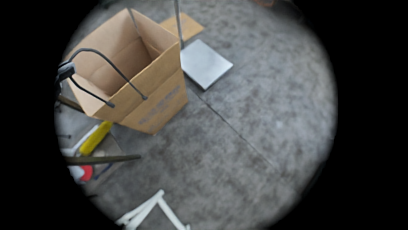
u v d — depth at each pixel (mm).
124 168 1024
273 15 1685
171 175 1009
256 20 1628
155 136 1117
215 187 976
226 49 1439
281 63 1378
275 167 1017
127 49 787
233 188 971
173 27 1552
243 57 1401
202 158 1054
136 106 616
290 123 1144
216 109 1197
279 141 1090
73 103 641
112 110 484
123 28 677
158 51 766
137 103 604
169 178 1002
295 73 1334
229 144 1090
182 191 968
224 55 1410
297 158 1034
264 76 1317
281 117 1165
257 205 919
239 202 933
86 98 505
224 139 1104
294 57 1413
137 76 465
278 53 1428
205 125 1147
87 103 480
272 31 1558
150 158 1054
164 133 1125
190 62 1271
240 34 1525
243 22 1607
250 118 1165
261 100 1225
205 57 1291
